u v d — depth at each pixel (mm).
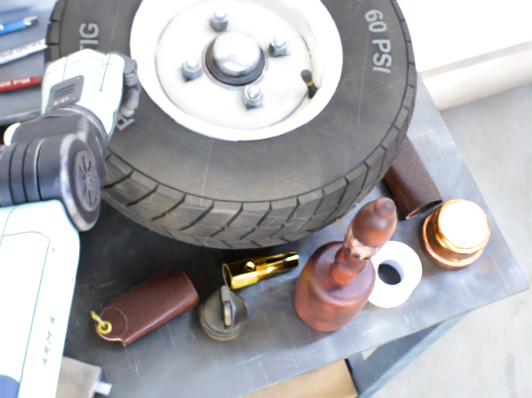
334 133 914
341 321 984
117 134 876
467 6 1818
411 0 1705
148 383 977
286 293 1043
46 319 566
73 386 934
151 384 977
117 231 1043
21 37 1128
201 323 1009
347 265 903
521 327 2013
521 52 2083
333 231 1084
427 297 1067
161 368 985
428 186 1095
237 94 961
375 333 1038
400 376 1925
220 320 984
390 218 801
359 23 976
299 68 986
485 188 2148
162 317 984
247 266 1037
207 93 957
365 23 976
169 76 957
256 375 998
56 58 905
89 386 937
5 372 517
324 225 943
